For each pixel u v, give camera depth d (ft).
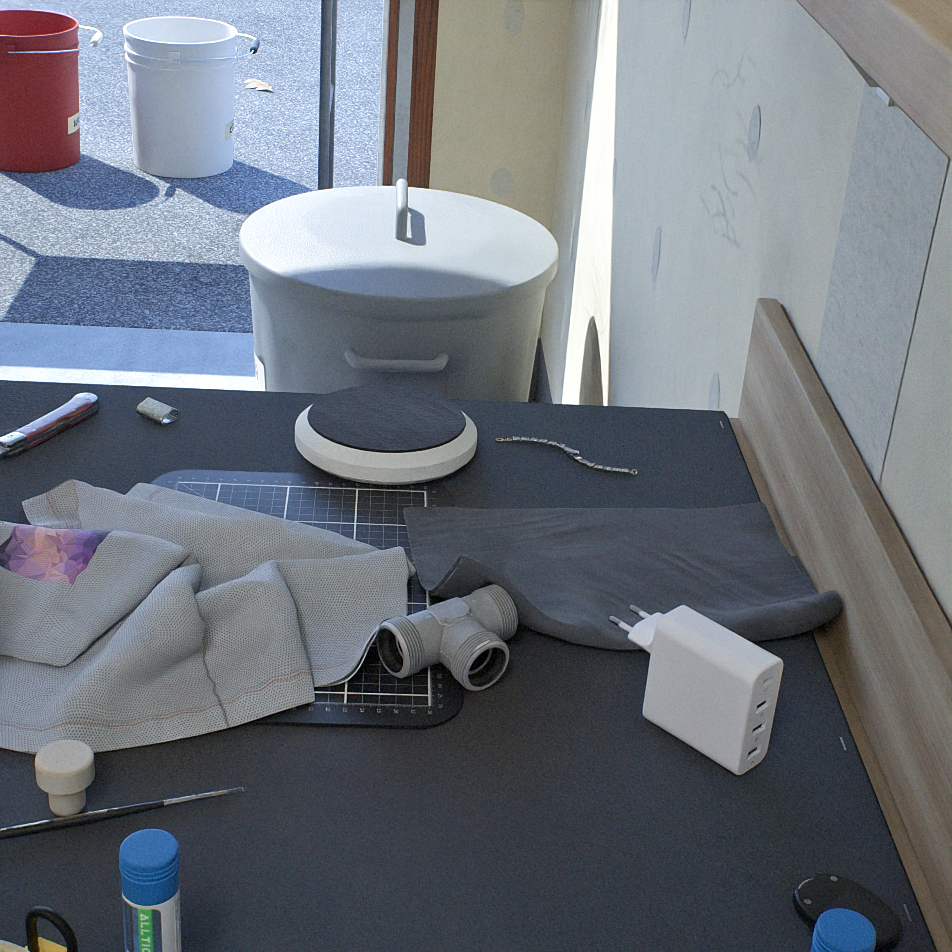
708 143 5.340
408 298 7.227
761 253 4.535
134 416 4.140
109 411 4.156
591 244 8.217
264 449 4.030
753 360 4.300
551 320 9.977
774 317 4.176
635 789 2.960
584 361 8.312
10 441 3.887
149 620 3.097
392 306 7.234
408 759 2.992
